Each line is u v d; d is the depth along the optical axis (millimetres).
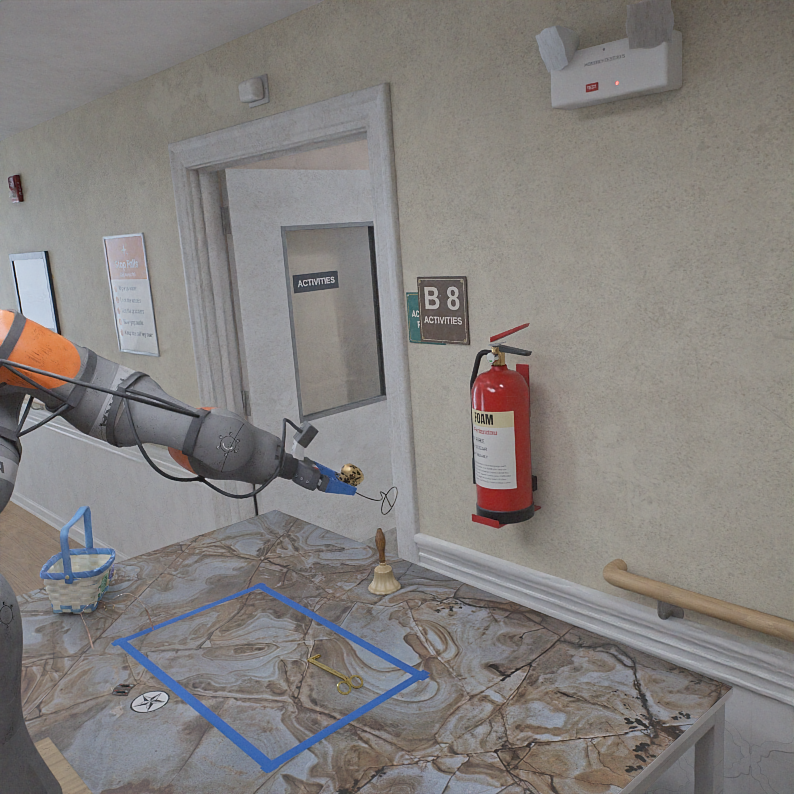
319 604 1914
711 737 1462
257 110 2666
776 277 1530
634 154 1697
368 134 2274
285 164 3563
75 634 1851
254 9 2359
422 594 1928
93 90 3351
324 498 3659
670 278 1691
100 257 3840
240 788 1286
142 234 3450
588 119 1761
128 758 1383
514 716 1423
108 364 1344
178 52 2808
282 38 2495
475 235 2068
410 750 1350
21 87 3192
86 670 1687
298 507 3552
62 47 2630
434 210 2158
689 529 1774
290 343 3431
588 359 1884
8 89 3212
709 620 1781
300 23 2417
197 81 2904
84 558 2080
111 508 4373
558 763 1291
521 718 1416
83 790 1288
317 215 3468
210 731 1443
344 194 3567
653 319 1739
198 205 3110
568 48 1659
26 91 3275
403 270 2293
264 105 2632
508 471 1949
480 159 2007
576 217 1833
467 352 2170
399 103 2177
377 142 2247
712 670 1787
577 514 1998
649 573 1874
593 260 1822
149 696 1571
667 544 1823
